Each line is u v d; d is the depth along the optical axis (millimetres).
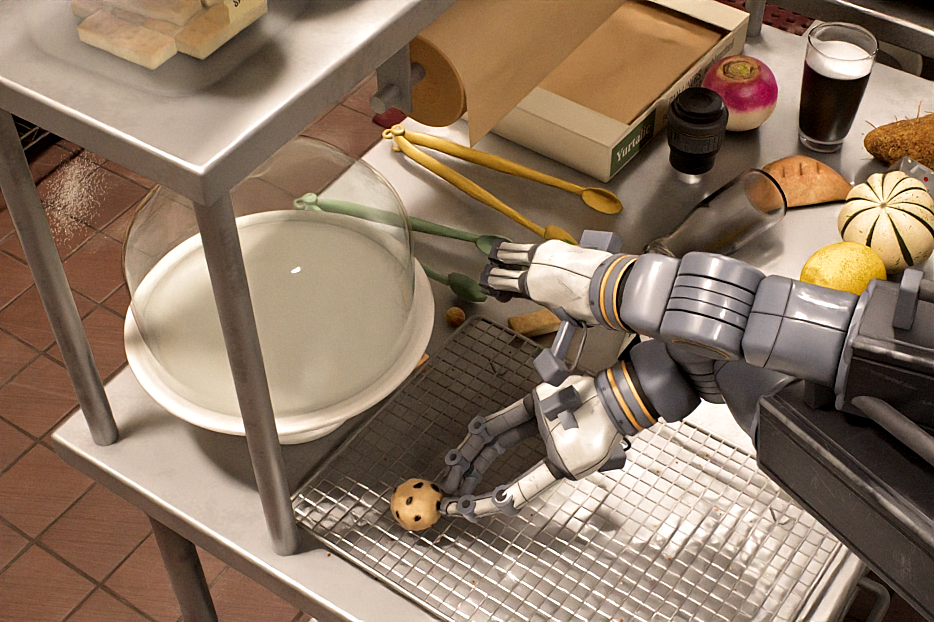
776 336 873
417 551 1096
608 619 1046
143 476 1179
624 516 1139
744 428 972
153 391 1098
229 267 860
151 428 1218
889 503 827
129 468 1185
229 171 783
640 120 1447
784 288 880
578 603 1079
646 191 1438
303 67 832
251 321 908
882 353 830
